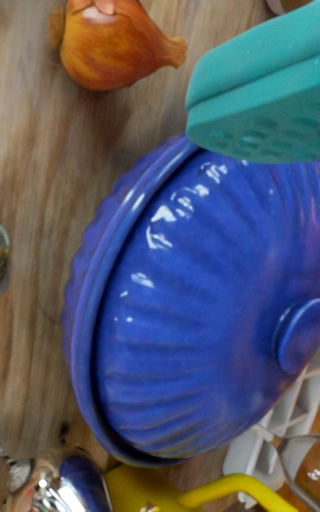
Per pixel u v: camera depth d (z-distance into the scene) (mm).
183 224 247
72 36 235
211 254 251
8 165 266
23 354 315
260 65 52
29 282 300
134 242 249
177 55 264
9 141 262
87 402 264
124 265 248
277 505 350
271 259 271
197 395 275
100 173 310
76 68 243
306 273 299
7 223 277
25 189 278
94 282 243
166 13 305
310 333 296
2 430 324
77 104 283
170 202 250
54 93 271
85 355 251
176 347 256
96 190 313
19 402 326
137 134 321
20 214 281
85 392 260
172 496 400
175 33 315
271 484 584
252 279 265
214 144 67
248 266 262
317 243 300
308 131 54
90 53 234
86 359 252
